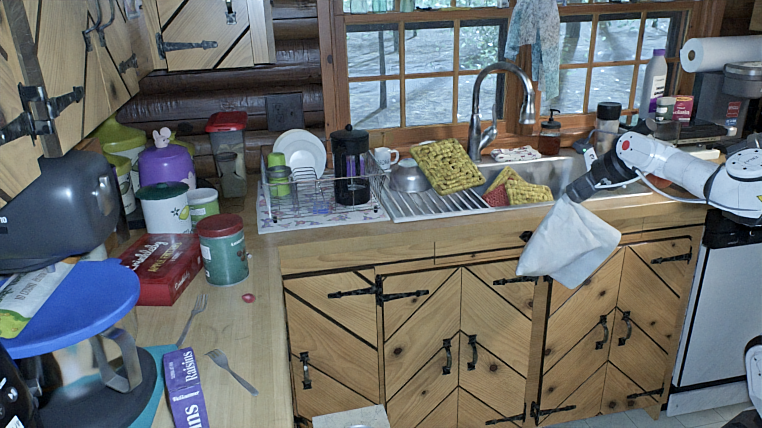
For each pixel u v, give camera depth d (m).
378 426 1.520
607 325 1.769
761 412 1.491
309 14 1.830
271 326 1.090
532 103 1.841
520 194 1.919
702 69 2.052
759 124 2.261
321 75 1.898
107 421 0.812
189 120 1.876
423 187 1.738
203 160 1.938
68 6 0.789
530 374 1.809
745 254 1.772
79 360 0.762
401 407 1.717
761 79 1.908
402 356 1.644
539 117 2.186
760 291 1.848
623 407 1.926
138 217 1.563
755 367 1.441
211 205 1.541
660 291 1.762
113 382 0.821
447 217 1.573
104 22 0.961
